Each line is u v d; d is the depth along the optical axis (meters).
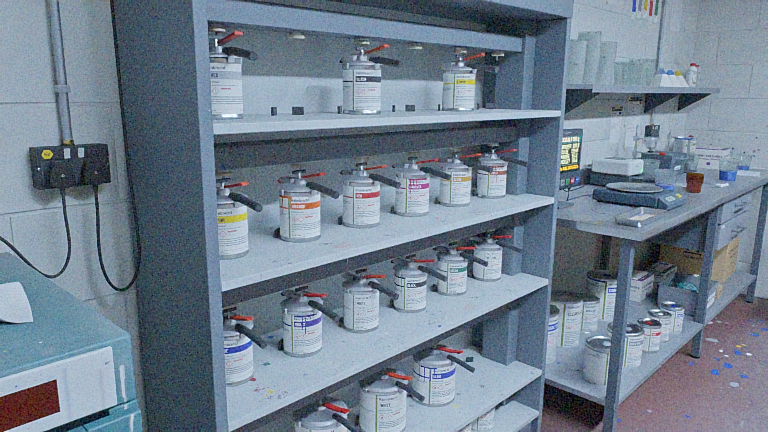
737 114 3.999
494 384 2.215
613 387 2.273
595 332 2.951
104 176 1.277
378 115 1.570
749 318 3.687
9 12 1.161
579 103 2.760
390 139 1.686
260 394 1.383
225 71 1.267
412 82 2.023
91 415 0.846
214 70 1.257
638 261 3.976
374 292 1.713
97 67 1.295
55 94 1.242
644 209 2.385
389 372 1.880
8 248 1.223
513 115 1.892
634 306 3.314
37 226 1.257
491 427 2.238
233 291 1.377
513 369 2.335
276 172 1.666
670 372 2.965
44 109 1.232
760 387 2.824
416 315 1.877
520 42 2.100
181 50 1.108
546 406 2.632
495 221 2.164
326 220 1.763
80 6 1.251
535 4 1.875
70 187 1.292
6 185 1.203
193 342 1.252
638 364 2.580
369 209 1.660
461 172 1.961
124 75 1.295
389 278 2.095
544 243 2.243
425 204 1.836
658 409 2.618
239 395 1.377
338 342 1.671
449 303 1.985
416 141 1.771
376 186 1.664
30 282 0.999
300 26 1.399
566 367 2.574
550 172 2.182
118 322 1.418
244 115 1.484
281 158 1.418
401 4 1.767
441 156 2.204
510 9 1.849
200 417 1.282
